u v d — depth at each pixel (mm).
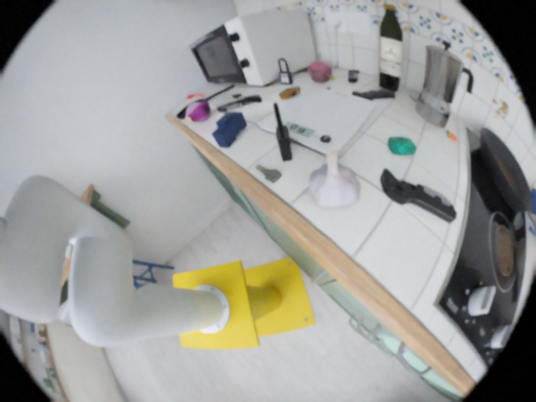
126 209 793
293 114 283
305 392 490
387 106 260
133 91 485
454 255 94
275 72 407
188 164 923
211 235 1281
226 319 302
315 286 877
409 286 109
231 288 349
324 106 275
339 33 307
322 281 501
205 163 965
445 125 172
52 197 75
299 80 423
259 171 251
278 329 783
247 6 387
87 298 85
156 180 840
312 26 345
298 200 206
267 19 262
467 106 125
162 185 885
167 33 385
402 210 153
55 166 363
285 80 408
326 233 174
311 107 283
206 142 347
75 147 417
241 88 503
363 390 368
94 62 264
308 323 757
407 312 95
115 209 739
